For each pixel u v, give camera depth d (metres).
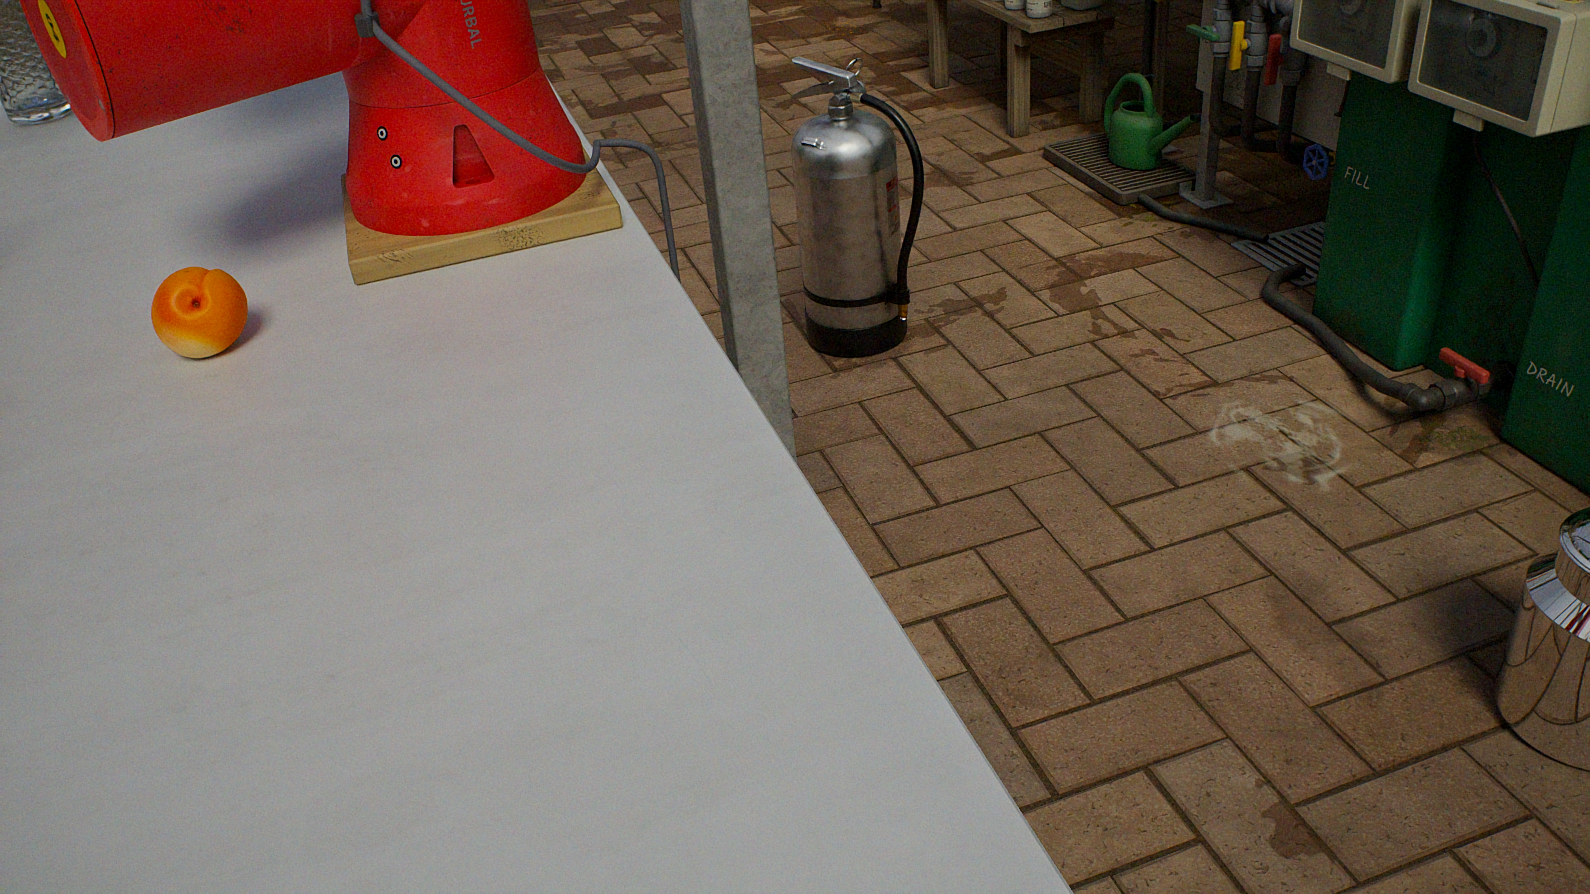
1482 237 1.845
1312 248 2.423
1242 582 1.637
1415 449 1.842
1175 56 3.500
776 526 0.491
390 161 0.722
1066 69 3.219
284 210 0.841
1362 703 1.438
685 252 2.690
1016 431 1.981
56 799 0.403
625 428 0.563
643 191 3.009
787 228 2.739
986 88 3.412
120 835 0.388
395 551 0.501
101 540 0.527
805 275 2.196
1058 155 2.867
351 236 0.746
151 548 0.519
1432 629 1.528
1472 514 1.704
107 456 0.586
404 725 0.418
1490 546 1.646
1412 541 1.669
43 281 0.778
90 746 0.423
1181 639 1.556
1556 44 1.468
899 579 1.706
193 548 0.516
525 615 0.460
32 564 0.517
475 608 0.466
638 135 3.353
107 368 0.665
